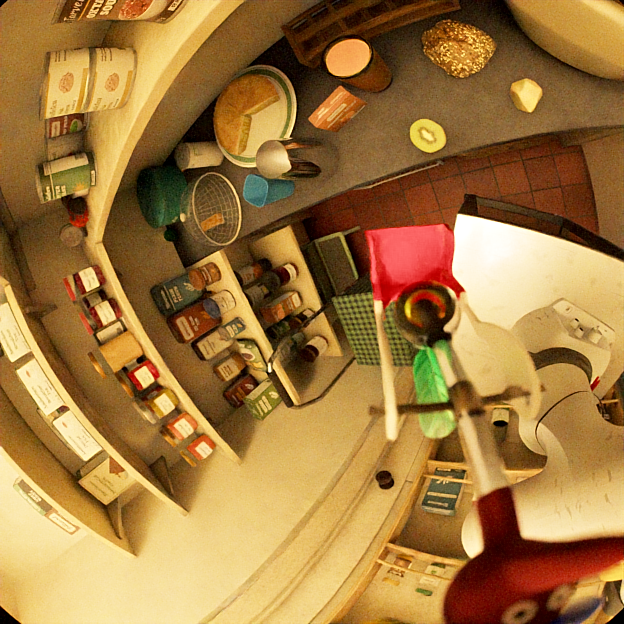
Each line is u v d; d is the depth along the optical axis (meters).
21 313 0.342
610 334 0.253
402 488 0.642
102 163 0.276
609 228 0.556
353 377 1.042
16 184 0.312
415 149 0.355
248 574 0.352
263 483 0.648
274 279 1.015
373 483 0.692
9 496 0.264
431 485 0.557
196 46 0.120
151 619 0.172
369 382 0.970
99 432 0.453
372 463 0.724
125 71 0.137
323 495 0.569
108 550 0.387
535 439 0.200
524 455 0.529
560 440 0.145
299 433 0.827
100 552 0.369
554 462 0.135
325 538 0.517
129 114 0.184
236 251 1.188
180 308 0.869
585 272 0.261
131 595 0.236
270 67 0.367
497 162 0.827
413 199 1.142
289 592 0.369
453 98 0.272
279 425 0.903
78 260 0.654
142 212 0.771
